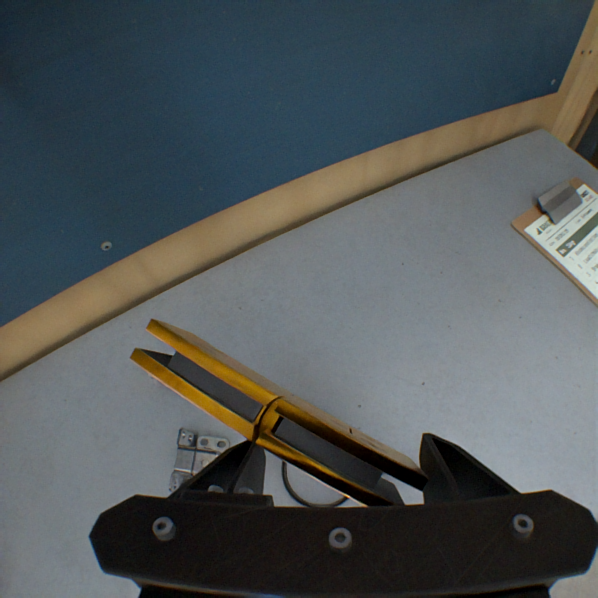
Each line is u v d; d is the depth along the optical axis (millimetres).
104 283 409
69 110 235
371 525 69
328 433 129
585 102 663
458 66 401
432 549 62
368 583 58
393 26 317
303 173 428
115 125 266
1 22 161
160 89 264
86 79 224
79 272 359
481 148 604
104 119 257
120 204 328
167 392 388
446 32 349
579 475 318
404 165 536
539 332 404
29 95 208
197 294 450
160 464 349
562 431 343
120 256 376
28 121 221
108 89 240
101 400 384
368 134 428
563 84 565
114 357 411
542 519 63
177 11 220
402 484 332
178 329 160
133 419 373
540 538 60
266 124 347
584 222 486
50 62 200
